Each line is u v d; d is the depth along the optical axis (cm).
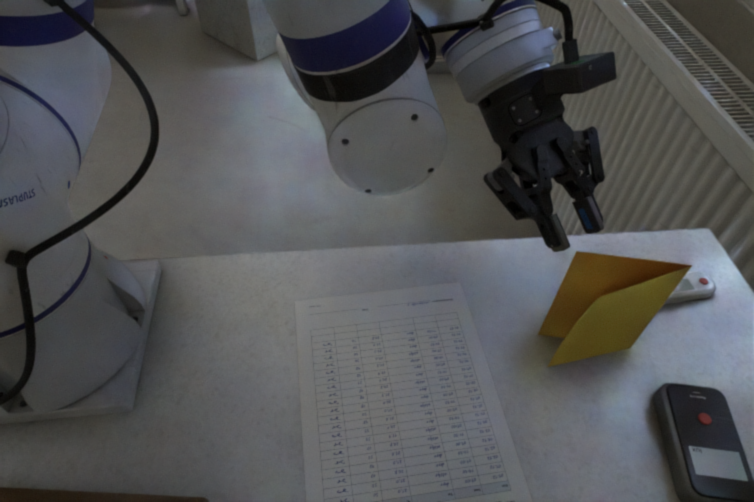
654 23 99.0
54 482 48.7
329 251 68.0
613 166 111.2
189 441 51.3
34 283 43.8
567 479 49.1
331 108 39.6
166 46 256.3
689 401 51.4
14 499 46.0
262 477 49.1
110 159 197.7
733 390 55.2
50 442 51.2
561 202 140.0
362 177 42.8
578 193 52.9
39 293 44.6
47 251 44.0
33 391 48.8
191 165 195.6
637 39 99.6
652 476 49.3
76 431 51.9
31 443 51.1
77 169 51.3
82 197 183.6
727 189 79.1
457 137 208.1
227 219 176.7
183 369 56.5
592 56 43.0
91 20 49.3
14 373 48.4
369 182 43.4
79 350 50.0
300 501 47.7
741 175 75.6
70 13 42.4
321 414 53.2
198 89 230.5
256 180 190.1
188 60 247.3
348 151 40.6
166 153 200.3
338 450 50.7
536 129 50.9
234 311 61.6
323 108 40.4
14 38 43.2
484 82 48.7
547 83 44.7
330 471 49.4
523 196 49.6
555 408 53.8
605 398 54.6
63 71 48.2
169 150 201.6
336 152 40.8
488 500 47.8
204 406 53.7
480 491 48.3
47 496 46.2
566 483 48.9
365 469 49.6
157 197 183.8
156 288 63.2
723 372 56.7
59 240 41.2
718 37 95.6
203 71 240.7
